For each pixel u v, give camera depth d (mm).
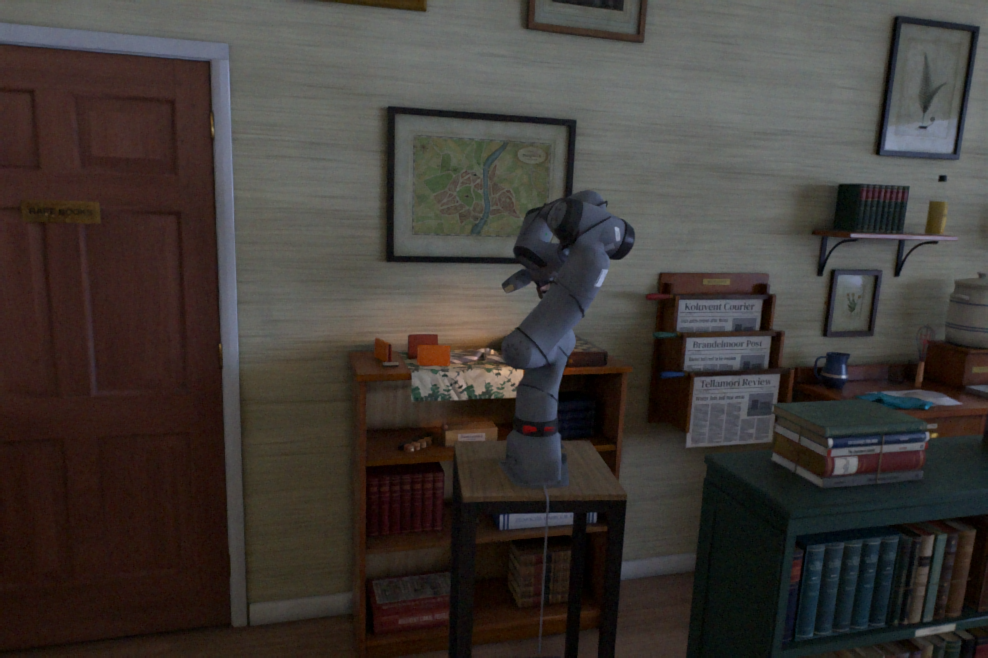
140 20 2163
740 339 2804
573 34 2533
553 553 2650
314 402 2545
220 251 2346
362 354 2492
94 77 2161
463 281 2608
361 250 2483
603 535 2662
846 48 2855
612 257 1736
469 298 2627
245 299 2409
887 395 2892
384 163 2446
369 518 2427
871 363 3212
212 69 2234
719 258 2886
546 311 1713
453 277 2594
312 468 2591
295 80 2316
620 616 2781
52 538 2396
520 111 2541
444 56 2431
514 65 2502
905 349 3251
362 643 2413
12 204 2168
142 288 2319
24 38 2081
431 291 2582
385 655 2468
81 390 2326
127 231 2273
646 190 2737
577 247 1675
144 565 2503
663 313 2843
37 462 2336
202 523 2522
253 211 2360
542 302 1732
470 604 1721
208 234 2338
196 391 2426
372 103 2396
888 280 3146
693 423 2727
